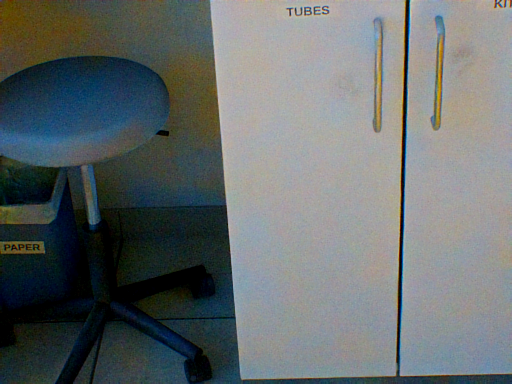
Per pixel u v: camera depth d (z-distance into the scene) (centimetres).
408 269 175.4
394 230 171.2
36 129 176.1
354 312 180.6
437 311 180.0
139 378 206.7
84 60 197.1
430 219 169.8
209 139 232.3
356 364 187.0
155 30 218.5
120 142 176.1
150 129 180.1
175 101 227.4
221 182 238.3
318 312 180.8
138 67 193.4
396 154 163.4
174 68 223.2
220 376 206.0
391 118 160.0
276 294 179.0
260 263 175.5
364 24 151.8
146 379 206.4
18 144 175.1
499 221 169.7
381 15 151.0
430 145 162.4
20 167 228.6
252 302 180.0
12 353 214.9
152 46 220.5
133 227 244.5
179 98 227.0
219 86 157.9
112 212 242.4
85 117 178.7
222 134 162.3
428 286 177.2
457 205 168.2
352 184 166.6
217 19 152.0
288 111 159.9
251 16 151.6
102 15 217.1
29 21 218.2
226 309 222.9
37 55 222.4
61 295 223.0
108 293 207.6
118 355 212.7
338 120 160.5
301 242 173.0
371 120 160.3
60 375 197.1
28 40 220.6
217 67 156.2
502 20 150.9
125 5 215.7
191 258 238.5
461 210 168.7
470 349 184.4
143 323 205.7
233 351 211.8
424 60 154.7
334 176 165.9
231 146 163.4
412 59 154.6
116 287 208.9
